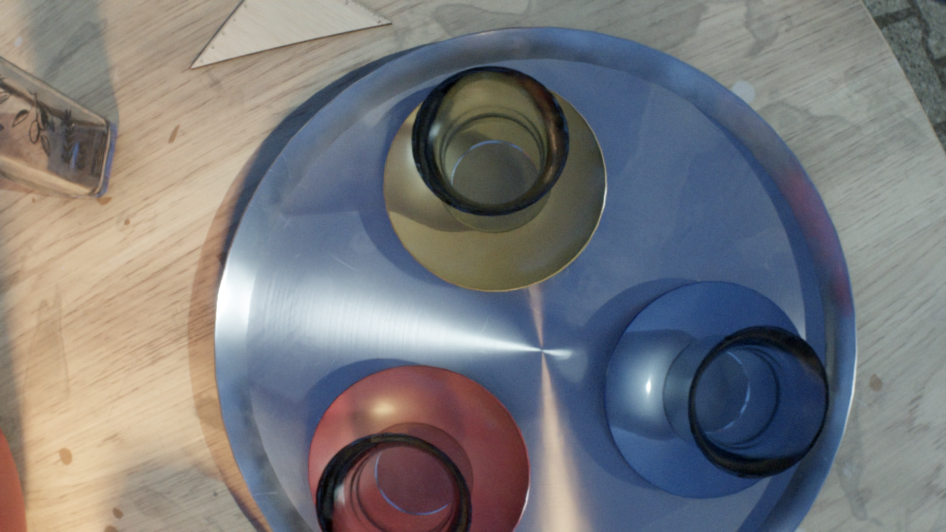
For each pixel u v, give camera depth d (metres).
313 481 0.347
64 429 0.375
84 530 0.368
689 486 0.338
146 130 0.392
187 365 0.375
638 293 0.363
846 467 0.349
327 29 0.389
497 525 0.342
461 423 0.355
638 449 0.343
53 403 0.378
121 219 0.387
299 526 0.353
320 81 0.389
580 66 0.377
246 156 0.386
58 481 0.372
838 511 0.347
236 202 0.384
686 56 0.379
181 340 0.377
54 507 0.371
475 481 0.353
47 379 0.379
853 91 0.372
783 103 0.373
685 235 0.365
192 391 0.374
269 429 0.365
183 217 0.385
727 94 0.354
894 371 0.353
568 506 0.353
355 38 0.390
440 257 0.358
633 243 0.366
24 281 0.387
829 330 0.351
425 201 0.366
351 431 0.354
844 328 0.341
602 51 0.368
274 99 0.389
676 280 0.362
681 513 0.349
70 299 0.384
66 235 0.388
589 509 0.352
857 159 0.368
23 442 0.376
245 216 0.359
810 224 0.354
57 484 0.372
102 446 0.373
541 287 0.366
